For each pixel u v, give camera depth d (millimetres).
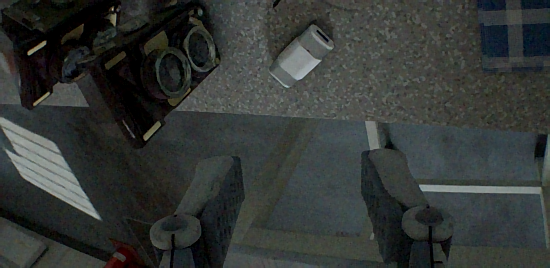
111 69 233
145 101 259
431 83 280
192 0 317
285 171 605
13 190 3496
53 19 285
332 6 274
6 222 3932
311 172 1683
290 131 668
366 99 311
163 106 278
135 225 2690
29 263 3254
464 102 277
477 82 263
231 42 328
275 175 582
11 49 264
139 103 255
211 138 1800
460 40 251
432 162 1404
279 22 300
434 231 76
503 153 1254
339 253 432
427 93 286
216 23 322
